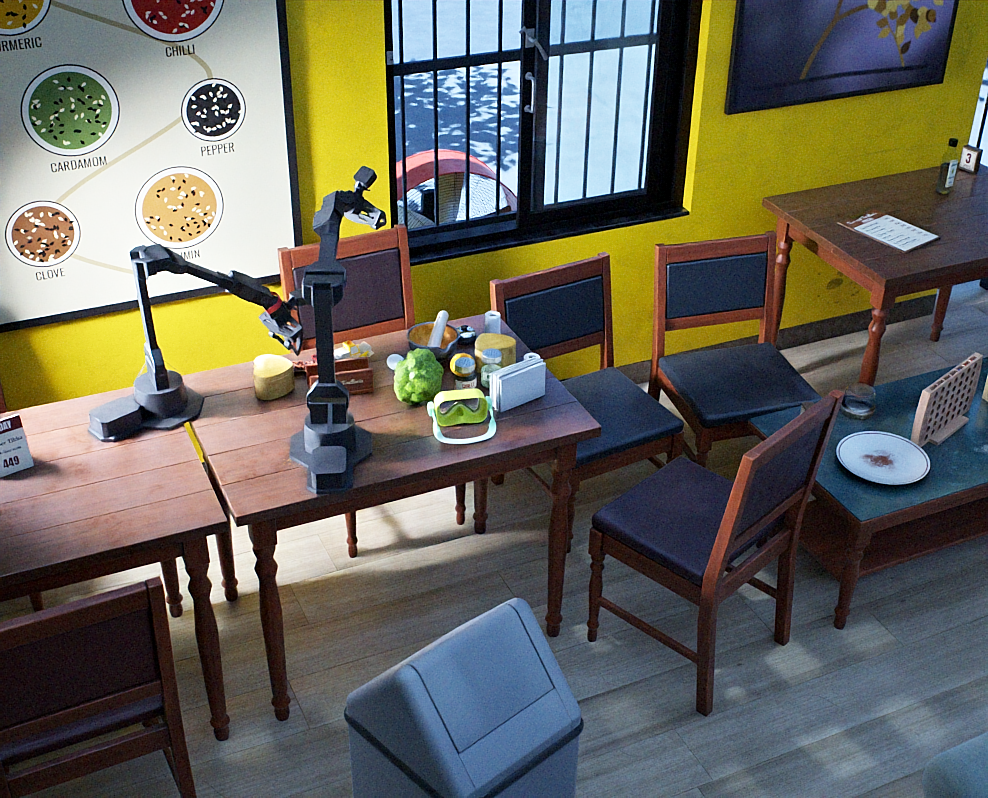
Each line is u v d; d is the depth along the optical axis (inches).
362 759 107.11
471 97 305.39
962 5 187.39
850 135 190.68
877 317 169.19
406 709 97.79
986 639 151.05
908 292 169.23
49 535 115.90
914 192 186.61
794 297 202.56
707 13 170.04
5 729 105.76
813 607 155.20
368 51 151.80
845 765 134.40
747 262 173.64
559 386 139.41
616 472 177.70
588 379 169.41
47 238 145.61
